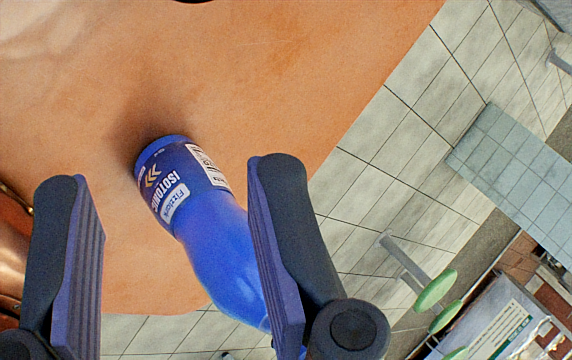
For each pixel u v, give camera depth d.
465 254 4.106
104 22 0.322
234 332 2.429
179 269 0.550
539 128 3.377
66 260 0.096
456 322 5.951
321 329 0.089
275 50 0.436
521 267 6.642
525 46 2.435
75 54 0.323
